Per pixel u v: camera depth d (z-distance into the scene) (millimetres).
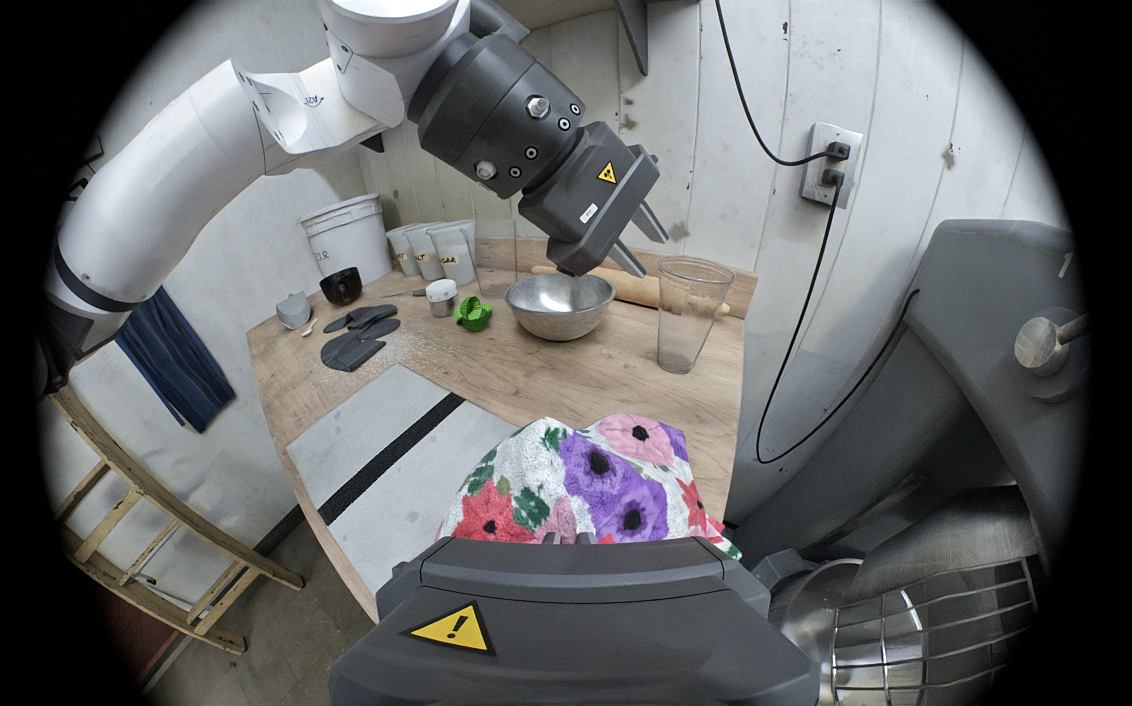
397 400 325
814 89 191
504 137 113
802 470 530
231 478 630
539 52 336
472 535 143
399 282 717
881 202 226
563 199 158
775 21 150
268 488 781
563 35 298
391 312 526
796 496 509
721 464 240
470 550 73
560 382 344
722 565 58
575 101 116
